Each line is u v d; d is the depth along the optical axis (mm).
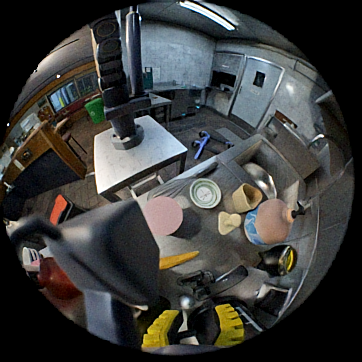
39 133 358
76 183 1188
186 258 189
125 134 359
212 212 274
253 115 1809
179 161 446
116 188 324
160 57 1117
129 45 122
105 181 306
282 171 490
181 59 1302
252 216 214
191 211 275
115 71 159
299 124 874
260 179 581
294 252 92
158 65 1269
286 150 448
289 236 202
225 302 109
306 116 642
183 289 154
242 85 1528
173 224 176
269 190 506
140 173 344
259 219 181
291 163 442
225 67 1435
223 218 255
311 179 322
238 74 1340
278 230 131
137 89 285
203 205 270
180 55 1201
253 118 1856
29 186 616
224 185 324
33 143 352
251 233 197
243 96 1714
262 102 1407
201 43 979
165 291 149
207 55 1327
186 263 197
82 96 2394
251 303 92
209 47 1104
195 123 2182
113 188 314
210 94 2429
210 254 209
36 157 481
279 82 738
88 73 1721
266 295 76
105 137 450
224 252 210
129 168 340
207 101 2694
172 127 2020
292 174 417
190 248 219
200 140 1807
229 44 817
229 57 1130
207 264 194
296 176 390
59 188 1091
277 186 565
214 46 1080
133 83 261
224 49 1024
